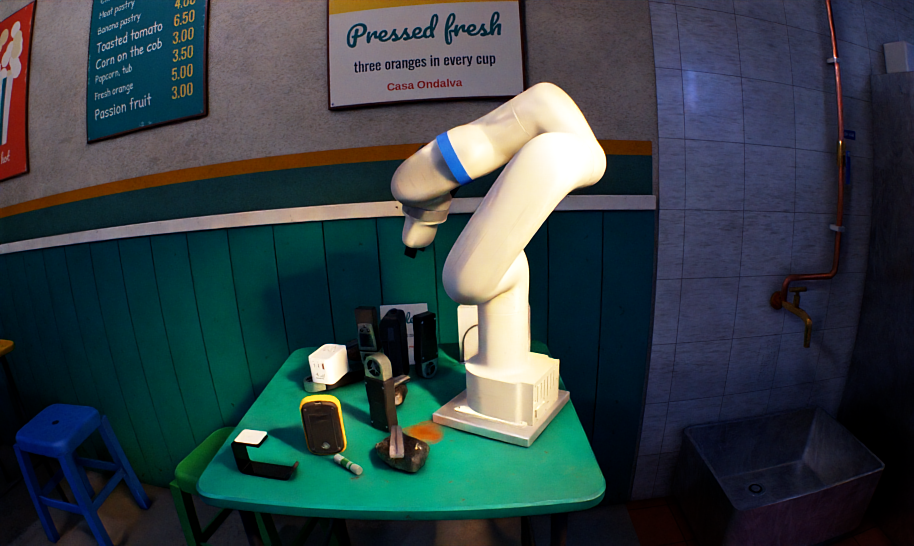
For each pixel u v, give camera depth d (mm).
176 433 1525
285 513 607
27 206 1331
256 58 1218
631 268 1336
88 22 1162
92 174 1304
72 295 1406
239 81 1235
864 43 1117
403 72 1217
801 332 1383
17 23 1125
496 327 769
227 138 1277
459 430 796
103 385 1492
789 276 1297
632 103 1232
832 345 1393
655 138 1254
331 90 1231
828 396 1445
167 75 1213
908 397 1062
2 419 1597
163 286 1383
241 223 1320
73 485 1090
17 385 1530
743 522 1037
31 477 1094
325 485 649
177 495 1048
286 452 729
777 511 1032
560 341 1394
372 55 1206
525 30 1191
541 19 1182
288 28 1196
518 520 1517
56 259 1371
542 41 1198
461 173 694
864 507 1047
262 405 882
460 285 669
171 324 1415
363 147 1281
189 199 1323
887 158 1144
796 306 1238
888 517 1043
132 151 1285
